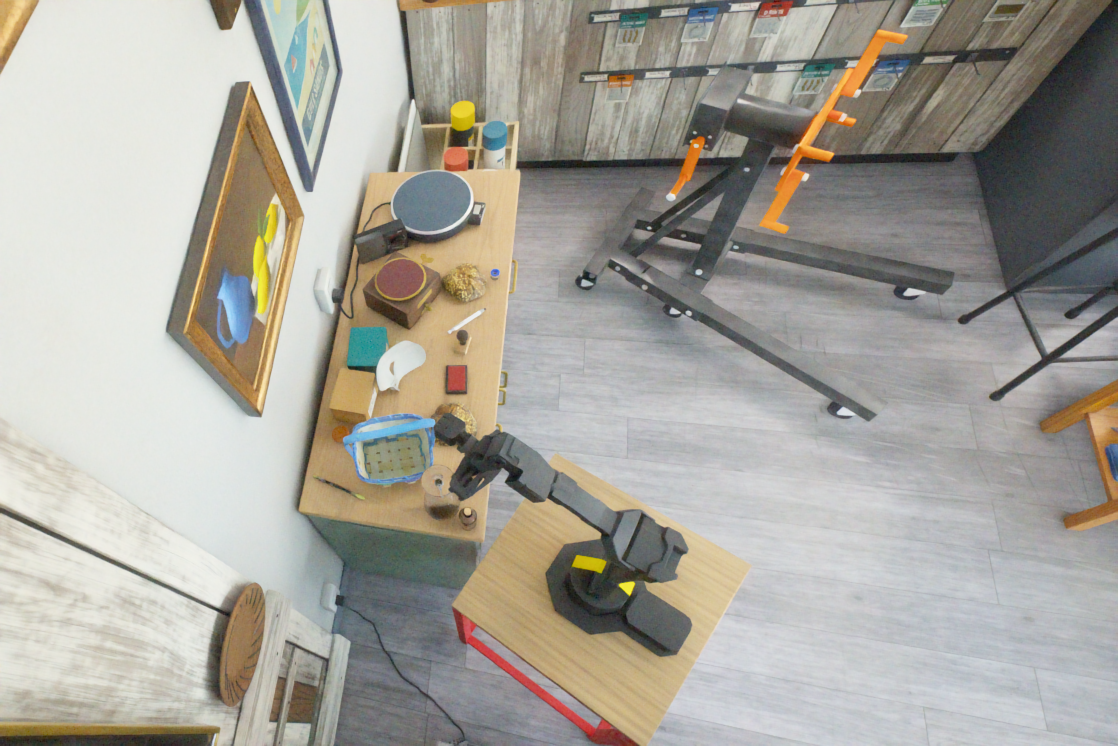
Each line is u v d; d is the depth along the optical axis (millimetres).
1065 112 2111
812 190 2638
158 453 1032
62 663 768
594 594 1431
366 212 2062
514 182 1970
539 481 1138
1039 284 2235
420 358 1772
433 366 1776
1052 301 2246
